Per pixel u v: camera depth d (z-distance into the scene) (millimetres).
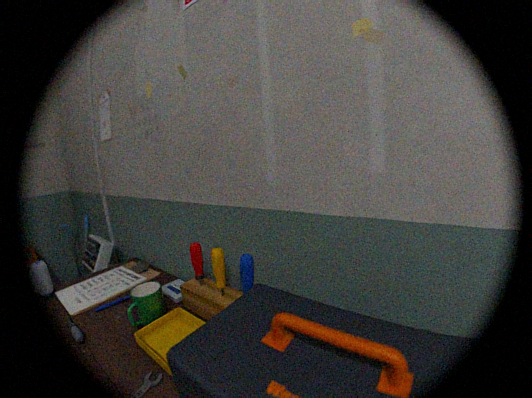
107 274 803
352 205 384
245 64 453
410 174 324
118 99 821
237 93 479
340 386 197
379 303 387
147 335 491
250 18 423
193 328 519
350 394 187
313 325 233
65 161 1580
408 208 334
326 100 374
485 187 268
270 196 482
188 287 590
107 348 446
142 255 943
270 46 412
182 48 555
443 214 307
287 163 442
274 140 449
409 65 293
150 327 499
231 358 243
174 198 700
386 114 326
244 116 481
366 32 313
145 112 713
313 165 411
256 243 533
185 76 564
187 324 534
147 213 832
